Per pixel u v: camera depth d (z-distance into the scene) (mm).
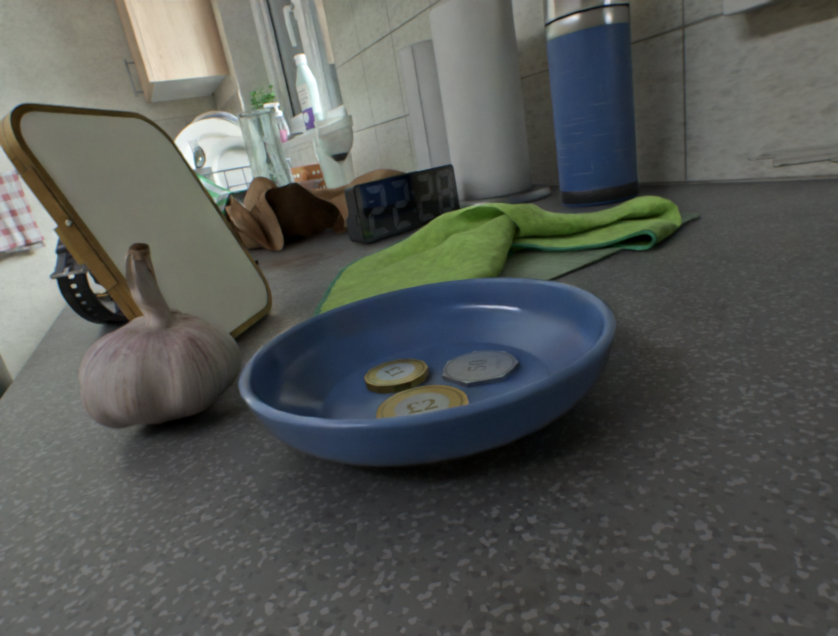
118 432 200
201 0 2090
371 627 96
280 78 2107
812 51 425
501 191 637
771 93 460
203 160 1364
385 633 94
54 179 224
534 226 356
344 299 306
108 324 393
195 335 192
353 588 106
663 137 564
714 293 229
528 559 105
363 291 308
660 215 372
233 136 1441
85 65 2346
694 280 251
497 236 337
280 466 156
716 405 145
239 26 2090
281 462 158
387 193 551
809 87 434
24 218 2283
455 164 657
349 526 124
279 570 114
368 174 709
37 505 158
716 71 495
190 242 291
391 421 115
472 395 165
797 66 437
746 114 483
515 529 114
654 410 149
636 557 100
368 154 1230
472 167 636
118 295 232
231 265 317
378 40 1029
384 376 184
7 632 110
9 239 2279
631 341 197
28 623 112
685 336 192
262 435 177
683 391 156
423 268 328
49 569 128
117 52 2394
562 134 515
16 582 125
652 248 322
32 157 218
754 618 84
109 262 229
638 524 108
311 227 681
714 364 168
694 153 539
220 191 1273
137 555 127
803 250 265
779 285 224
